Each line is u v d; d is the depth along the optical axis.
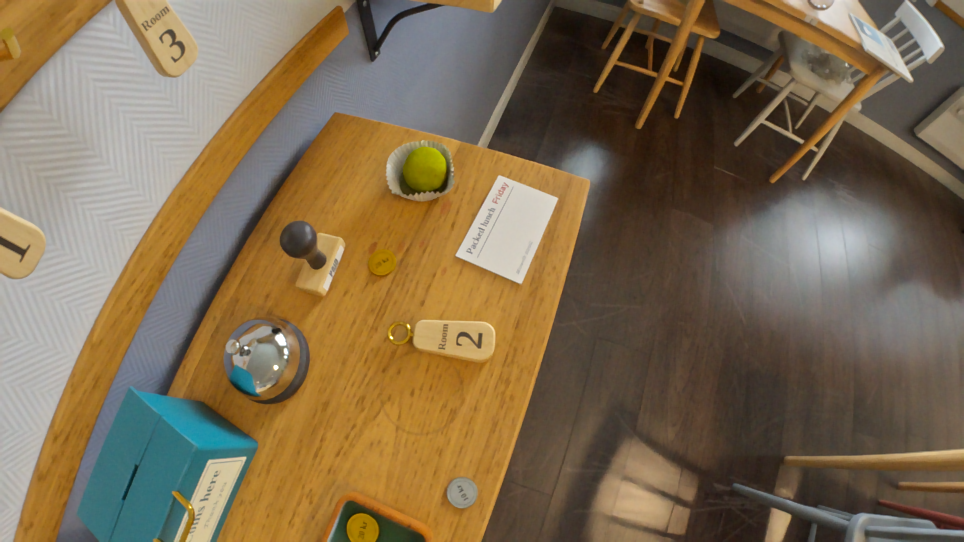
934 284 1.201
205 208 0.298
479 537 0.250
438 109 0.821
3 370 0.143
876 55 0.686
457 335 0.302
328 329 0.315
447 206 0.366
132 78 0.192
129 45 0.178
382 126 0.410
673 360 1.091
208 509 0.217
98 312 0.218
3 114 0.115
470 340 0.301
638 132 1.473
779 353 1.091
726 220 1.304
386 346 0.310
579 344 1.114
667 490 0.933
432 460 0.273
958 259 1.267
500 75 1.277
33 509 0.155
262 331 0.269
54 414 0.182
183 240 0.283
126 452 0.185
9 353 0.147
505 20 1.079
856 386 1.028
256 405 0.286
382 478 0.267
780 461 0.945
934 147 1.328
